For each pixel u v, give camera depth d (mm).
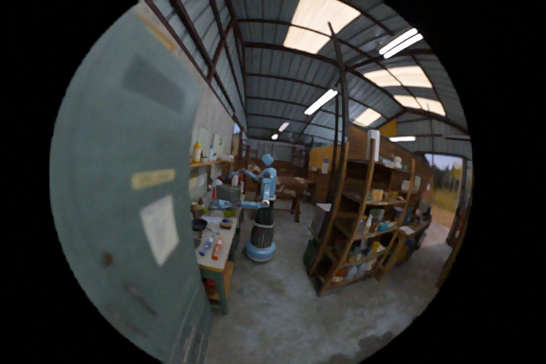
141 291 129
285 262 1684
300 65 2937
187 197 464
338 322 537
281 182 3120
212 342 354
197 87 388
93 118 60
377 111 3740
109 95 77
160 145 274
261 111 5665
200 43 758
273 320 718
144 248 201
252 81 3865
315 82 3489
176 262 342
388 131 3946
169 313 184
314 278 1321
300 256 1828
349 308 681
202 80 1131
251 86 4153
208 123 1629
